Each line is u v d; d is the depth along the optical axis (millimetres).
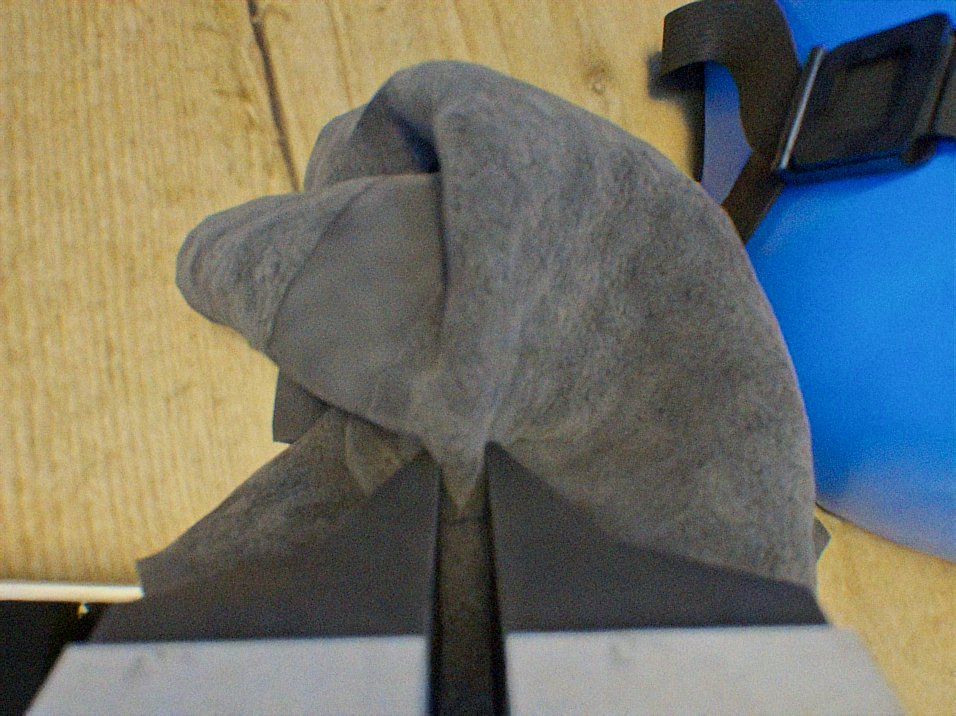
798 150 141
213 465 172
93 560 164
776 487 127
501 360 123
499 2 211
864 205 135
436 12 206
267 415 177
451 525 134
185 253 155
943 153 124
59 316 172
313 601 79
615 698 65
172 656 69
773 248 154
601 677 67
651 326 147
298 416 170
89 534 165
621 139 138
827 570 198
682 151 214
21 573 161
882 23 142
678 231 143
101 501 166
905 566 203
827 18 155
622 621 76
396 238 132
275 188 188
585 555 88
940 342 126
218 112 189
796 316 147
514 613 77
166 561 135
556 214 125
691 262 144
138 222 180
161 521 168
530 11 213
